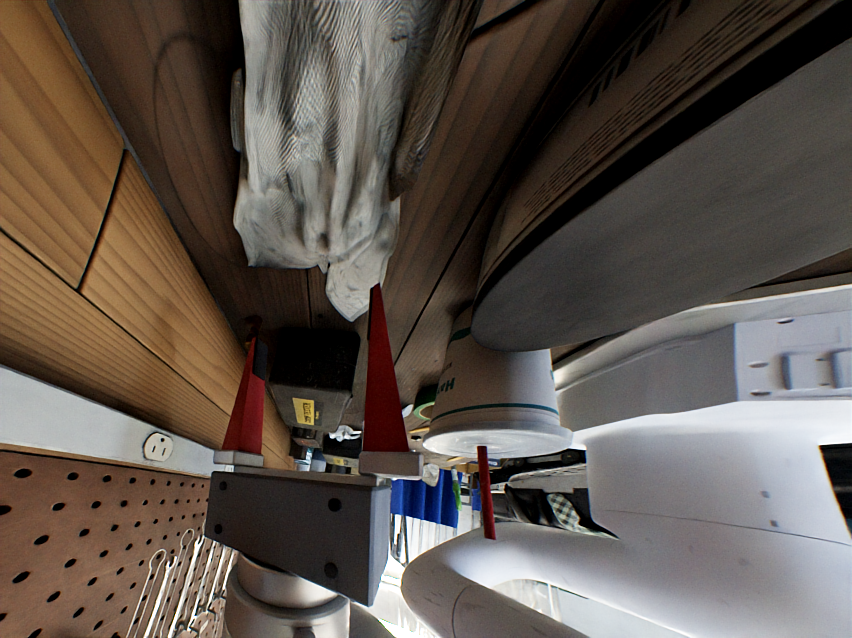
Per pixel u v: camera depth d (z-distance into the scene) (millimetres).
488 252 158
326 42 116
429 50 108
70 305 157
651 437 254
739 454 231
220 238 222
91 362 171
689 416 232
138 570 250
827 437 243
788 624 208
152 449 204
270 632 92
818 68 90
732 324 223
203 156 176
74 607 194
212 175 183
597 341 253
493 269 143
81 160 159
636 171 102
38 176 143
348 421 632
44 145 145
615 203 108
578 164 120
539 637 176
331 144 138
